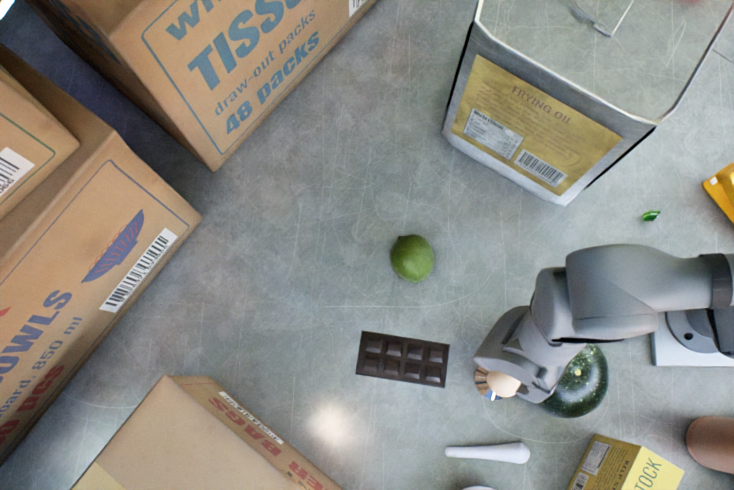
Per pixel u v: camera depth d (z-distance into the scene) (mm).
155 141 1025
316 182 1006
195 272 979
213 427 738
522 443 902
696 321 894
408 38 1056
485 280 969
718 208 987
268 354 951
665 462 754
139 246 865
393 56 1050
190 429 738
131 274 899
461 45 1052
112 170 688
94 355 955
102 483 726
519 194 997
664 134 1014
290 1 826
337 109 1032
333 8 946
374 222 991
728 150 1006
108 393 943
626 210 989
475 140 947
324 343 953
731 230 979
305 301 967
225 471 727
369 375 940
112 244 794
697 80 1032
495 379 844
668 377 935
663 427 920
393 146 1017
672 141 1011
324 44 1012
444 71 1043
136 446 735
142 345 957
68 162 640
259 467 727
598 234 981
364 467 915
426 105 1031
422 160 1011
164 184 810
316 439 924
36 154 599
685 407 925
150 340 958
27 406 876
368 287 970
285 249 984
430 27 1060
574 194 933
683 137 1012
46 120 575
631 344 945
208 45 744
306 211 997
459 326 955
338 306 964
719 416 890
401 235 986
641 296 501
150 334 960
